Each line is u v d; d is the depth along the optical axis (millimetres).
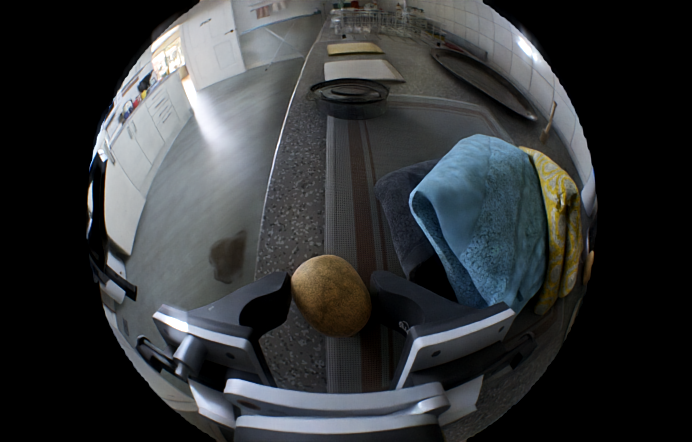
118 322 752
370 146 214
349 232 168
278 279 111
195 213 1339
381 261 155
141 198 1369
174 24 827
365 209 177
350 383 110
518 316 114
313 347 128
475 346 52
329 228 170
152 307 956
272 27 2226
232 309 77
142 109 1139
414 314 88
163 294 1019
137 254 1187
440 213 100
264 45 2529
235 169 1513
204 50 2122
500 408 59
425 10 698
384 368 115
